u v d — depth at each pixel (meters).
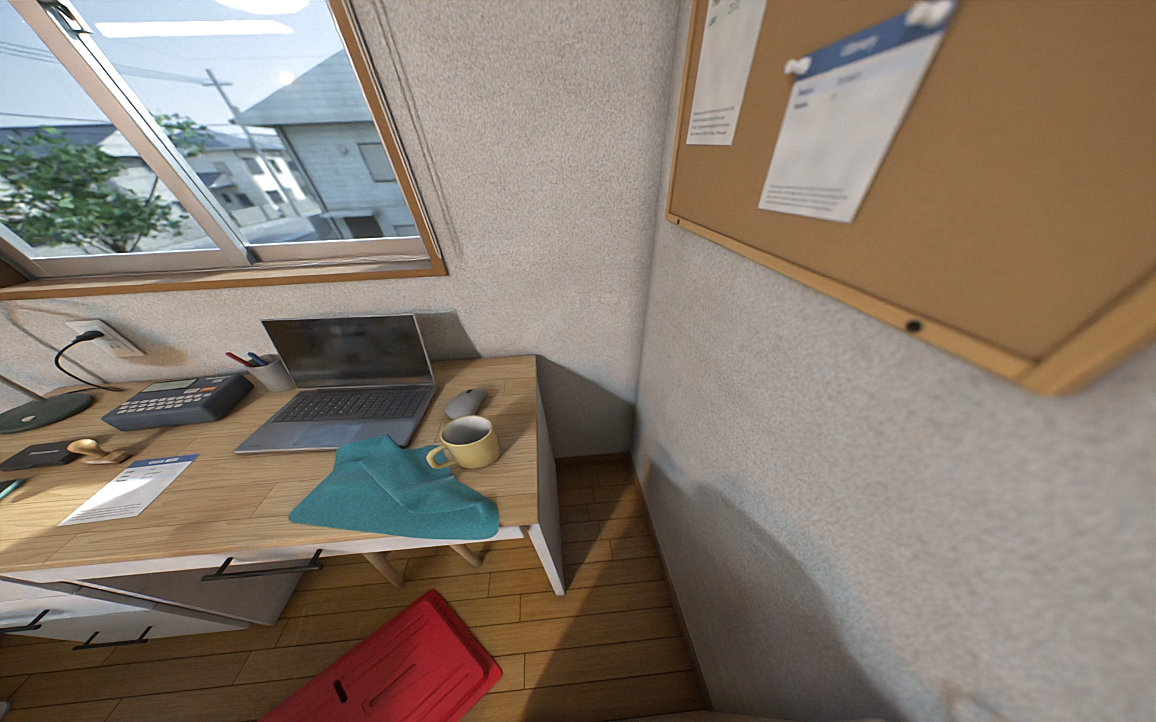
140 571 0.540
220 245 0.739
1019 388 0.176
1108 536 0.152
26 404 0.779
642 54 0.518
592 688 0.800
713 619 0.666
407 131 0.561
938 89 0.184
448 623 0.905
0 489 0.576
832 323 0.288
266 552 0.528
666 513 0.919
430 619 0.909
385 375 0.771
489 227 0.683
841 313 0.278
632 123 0.579
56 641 0.918
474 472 0.583
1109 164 0.132
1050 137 0.147
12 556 0.483
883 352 0.247
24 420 0.722
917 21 0.177
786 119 0.292
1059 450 0.164
